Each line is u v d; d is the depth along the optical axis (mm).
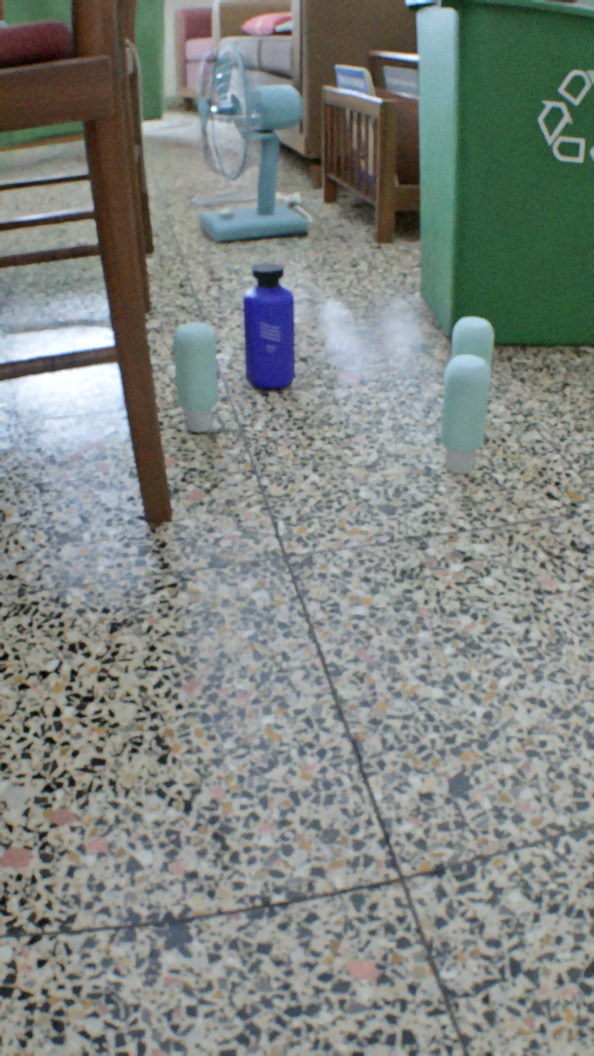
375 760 528
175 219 1773
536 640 622
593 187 975
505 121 917
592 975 383
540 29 840
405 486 810
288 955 407
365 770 521
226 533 745
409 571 697
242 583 686
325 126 1778
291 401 968
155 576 693
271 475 828
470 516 766
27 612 652
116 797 500
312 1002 381
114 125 548
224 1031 366
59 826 478
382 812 492
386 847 469
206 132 1497
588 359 1089
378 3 1734
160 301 1282
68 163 2649
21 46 486
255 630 637
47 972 389
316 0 1703
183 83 3915
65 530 751
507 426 917
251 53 2437
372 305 1252
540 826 476
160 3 2628
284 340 957
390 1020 371
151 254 1525
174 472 835
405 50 1821
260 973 397
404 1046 356
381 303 1260
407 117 1566
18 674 592
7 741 536
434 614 651
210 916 428
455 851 464
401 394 983
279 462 850
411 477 824
